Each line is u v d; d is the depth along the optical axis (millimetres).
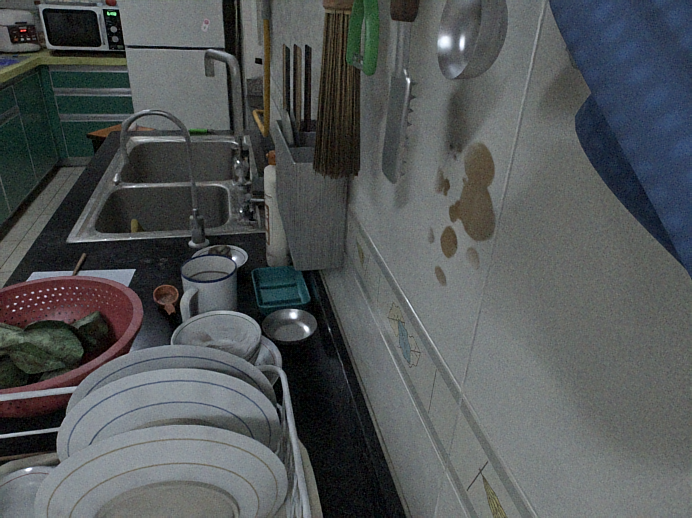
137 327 637
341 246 663
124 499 351
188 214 1378
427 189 375
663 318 175
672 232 69
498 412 292
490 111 279
